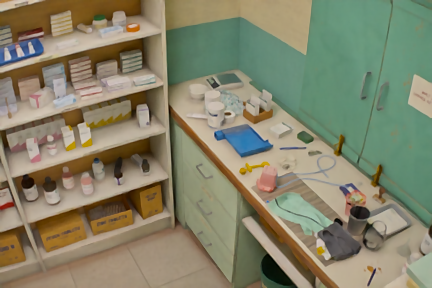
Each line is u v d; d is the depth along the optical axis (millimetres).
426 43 1478
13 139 2219
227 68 2795
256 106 2277
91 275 2583
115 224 2693
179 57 2577
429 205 1677
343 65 1926
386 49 1668
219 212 2307
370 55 1759
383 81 1737
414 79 1584
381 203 1835
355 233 1681
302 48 2205
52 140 2192
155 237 2862
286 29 2272
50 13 2040
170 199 2756
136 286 2536
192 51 2599
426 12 1422
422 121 1607
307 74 2176
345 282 1508
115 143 2335
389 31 1623
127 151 2743
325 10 1914
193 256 2741
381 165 1885
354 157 2025
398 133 1743
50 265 2589
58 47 1923
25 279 2514
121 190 2528
